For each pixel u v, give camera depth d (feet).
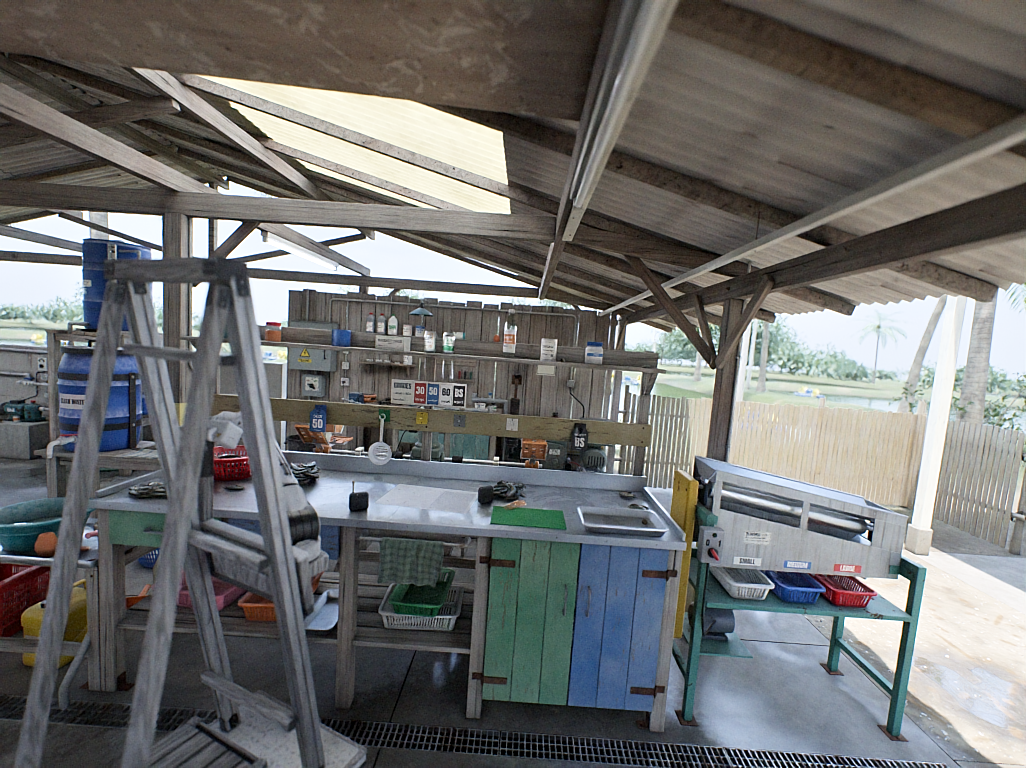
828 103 3.551
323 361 16.673
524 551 6.031
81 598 6.997
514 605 6.105
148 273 3.615
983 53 2.769
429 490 7.326
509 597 6.095
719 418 8.015
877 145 3.929
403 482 7.644
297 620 4.230
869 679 7.722
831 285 7.533
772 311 10.309
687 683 6.507
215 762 4.301
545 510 6.760
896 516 6.512
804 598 6.625
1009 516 13.782
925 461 13.128
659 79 3.966
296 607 4.204
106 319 3.830
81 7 3.672
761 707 6.913
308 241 12.448
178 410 8.107
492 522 6.160
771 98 3.735
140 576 9.273
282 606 4.106
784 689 7.332
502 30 3.352
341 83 4.353
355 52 3.835
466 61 3.776
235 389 17.438
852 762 6.075
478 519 6.259
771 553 6.584
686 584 6.750
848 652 7.478
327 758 4.977
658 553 6.015
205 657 5.008
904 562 6.537
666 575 6.032
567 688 6.215
